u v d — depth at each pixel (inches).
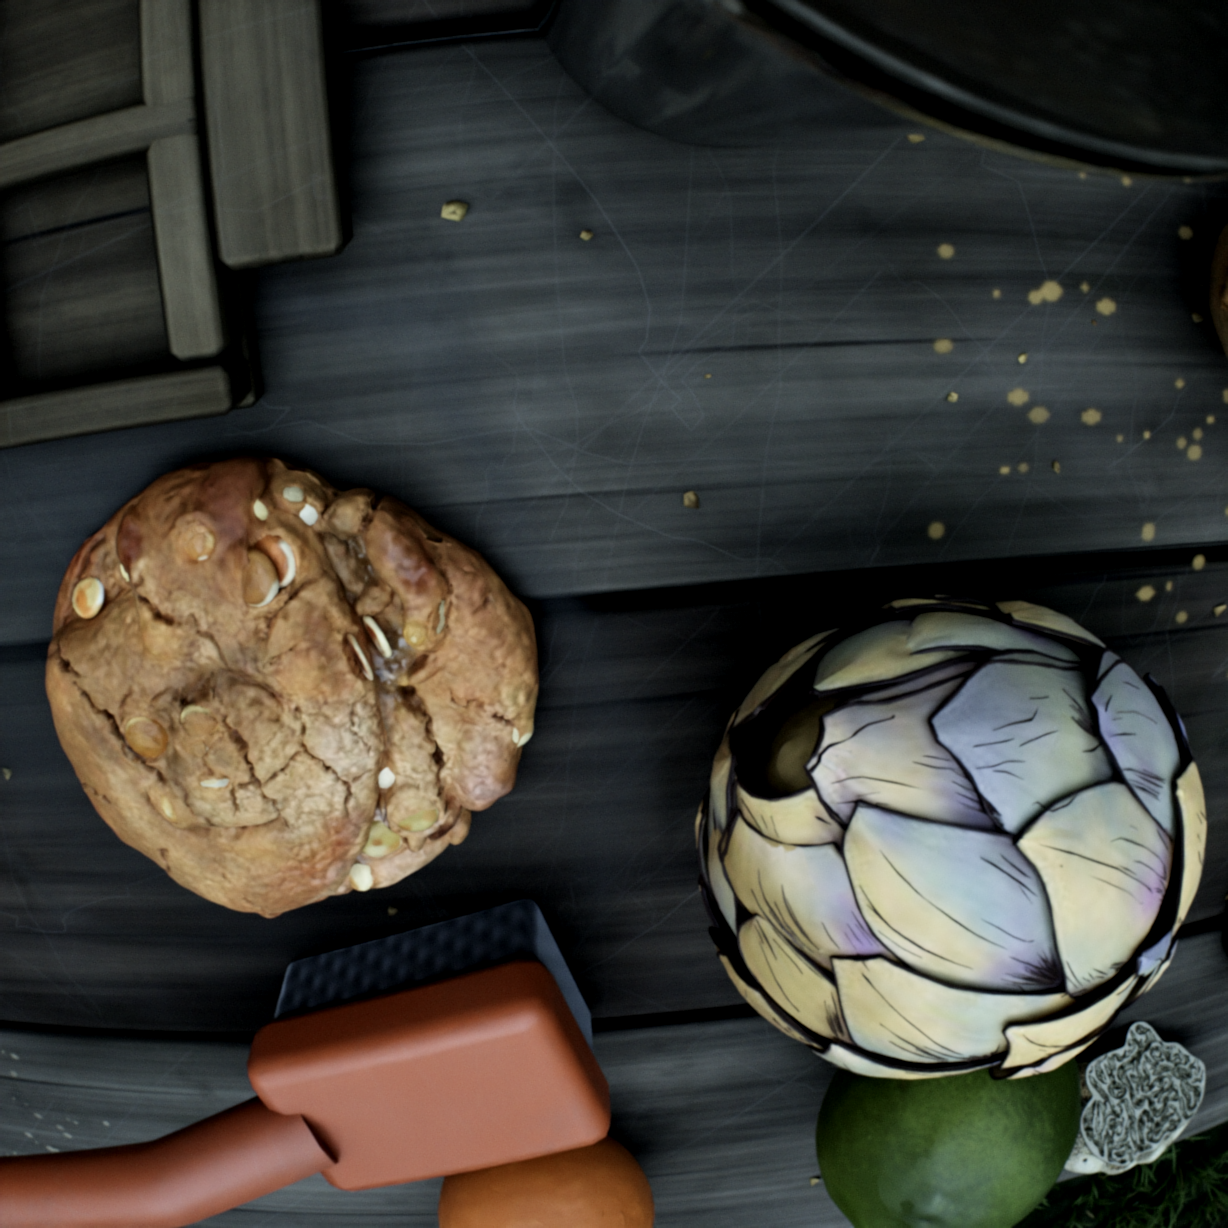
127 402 7.49
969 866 6.08
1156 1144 10.56
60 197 7.43
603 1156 10.72
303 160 6.88
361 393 8.49
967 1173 8.53
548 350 8.42
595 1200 10.27
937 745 6.34
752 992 7.33
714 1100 11.59
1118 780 6.47
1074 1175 12.84
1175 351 8.49
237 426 8.54
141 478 8.67
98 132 6.70
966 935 6.16
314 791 8.66
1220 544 9.30
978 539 9.12
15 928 10.45
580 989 10.85
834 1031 6.86
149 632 8.00
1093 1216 58.04
